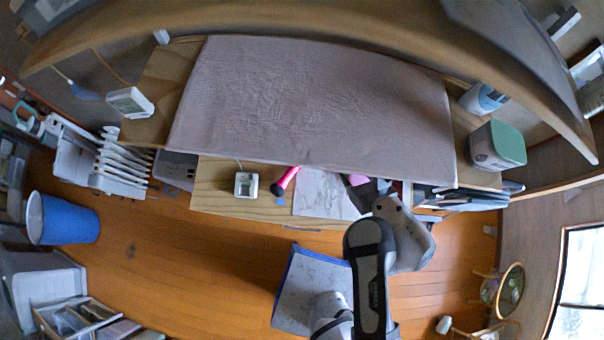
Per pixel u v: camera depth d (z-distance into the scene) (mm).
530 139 649
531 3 165
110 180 985
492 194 683
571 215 755
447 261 1550
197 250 1453
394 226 465
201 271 1422
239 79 416
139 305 1299
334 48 450
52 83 526
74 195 1417
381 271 345
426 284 1501
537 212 1155
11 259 487
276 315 891
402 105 430
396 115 423
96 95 659
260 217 855
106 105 832
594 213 505
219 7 99
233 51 432
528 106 120
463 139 432
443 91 451
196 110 396
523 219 1318
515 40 92
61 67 449
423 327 1417
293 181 893
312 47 446
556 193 953
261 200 869
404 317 1435
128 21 95
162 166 1022
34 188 1341
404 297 1472
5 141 1011
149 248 1417
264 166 898
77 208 1162
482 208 848
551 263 867
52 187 1391
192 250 1449
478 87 370
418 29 104
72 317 796
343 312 705
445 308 1459
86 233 1208
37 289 621
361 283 348
